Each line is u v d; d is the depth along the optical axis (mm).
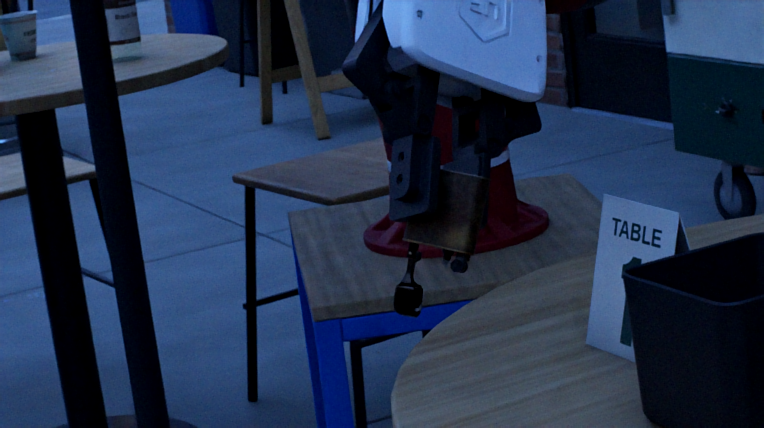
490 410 996
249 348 3249
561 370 1050
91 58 1788
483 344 1119
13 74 2813
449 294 1676
